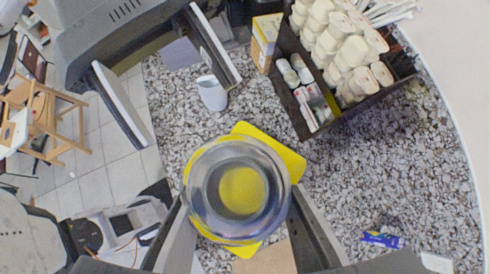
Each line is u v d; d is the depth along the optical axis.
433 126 0.279
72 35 0.065
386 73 0.277
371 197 0.546
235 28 0.671
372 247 0.499
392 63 0.324
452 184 0.253
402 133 0.371
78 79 0.083
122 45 0.090
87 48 0.069
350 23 0.261
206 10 0.121
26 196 1.197
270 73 0.605
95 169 1.371
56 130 1.432
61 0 0.061
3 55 0.114
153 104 0.596
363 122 0.505
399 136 0.384
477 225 0.188
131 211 0.663
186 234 0.069
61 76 0.073
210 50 0.104
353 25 0.262
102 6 0.069
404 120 0.354
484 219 0.180
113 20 0.072
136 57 0.115
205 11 0.121
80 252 0.329
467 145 0.218
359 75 0.270
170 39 0.126
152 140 0.111
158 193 1.206
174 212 0.070
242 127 0.544
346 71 0.300
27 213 0.213
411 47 0.276
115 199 1.319
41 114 0.929
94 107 1.523
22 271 0.127
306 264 0.058
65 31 0.063
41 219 0.241
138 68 1.652
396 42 0.291
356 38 0.252
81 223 0.416
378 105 0.423
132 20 0.077
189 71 0.634
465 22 0.151
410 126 0.341
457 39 0.179
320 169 0.565
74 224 0.394
